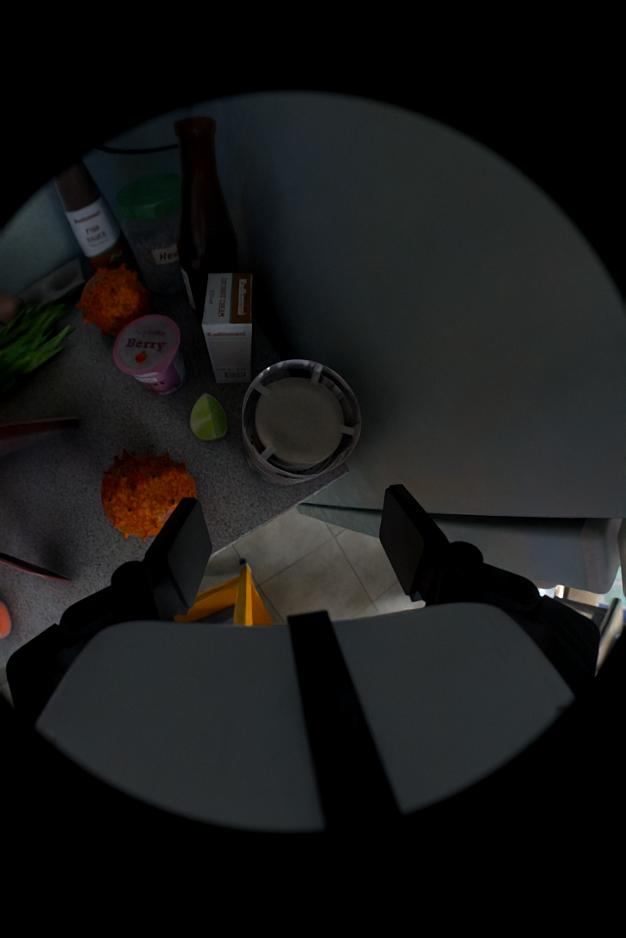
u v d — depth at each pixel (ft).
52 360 0.778
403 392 0.567
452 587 0.173
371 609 3.464
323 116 0.240
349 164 0.290
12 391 0.724
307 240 0.524
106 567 0.725
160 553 0.230
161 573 0.232
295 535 3.444
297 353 0.959
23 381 0.740
